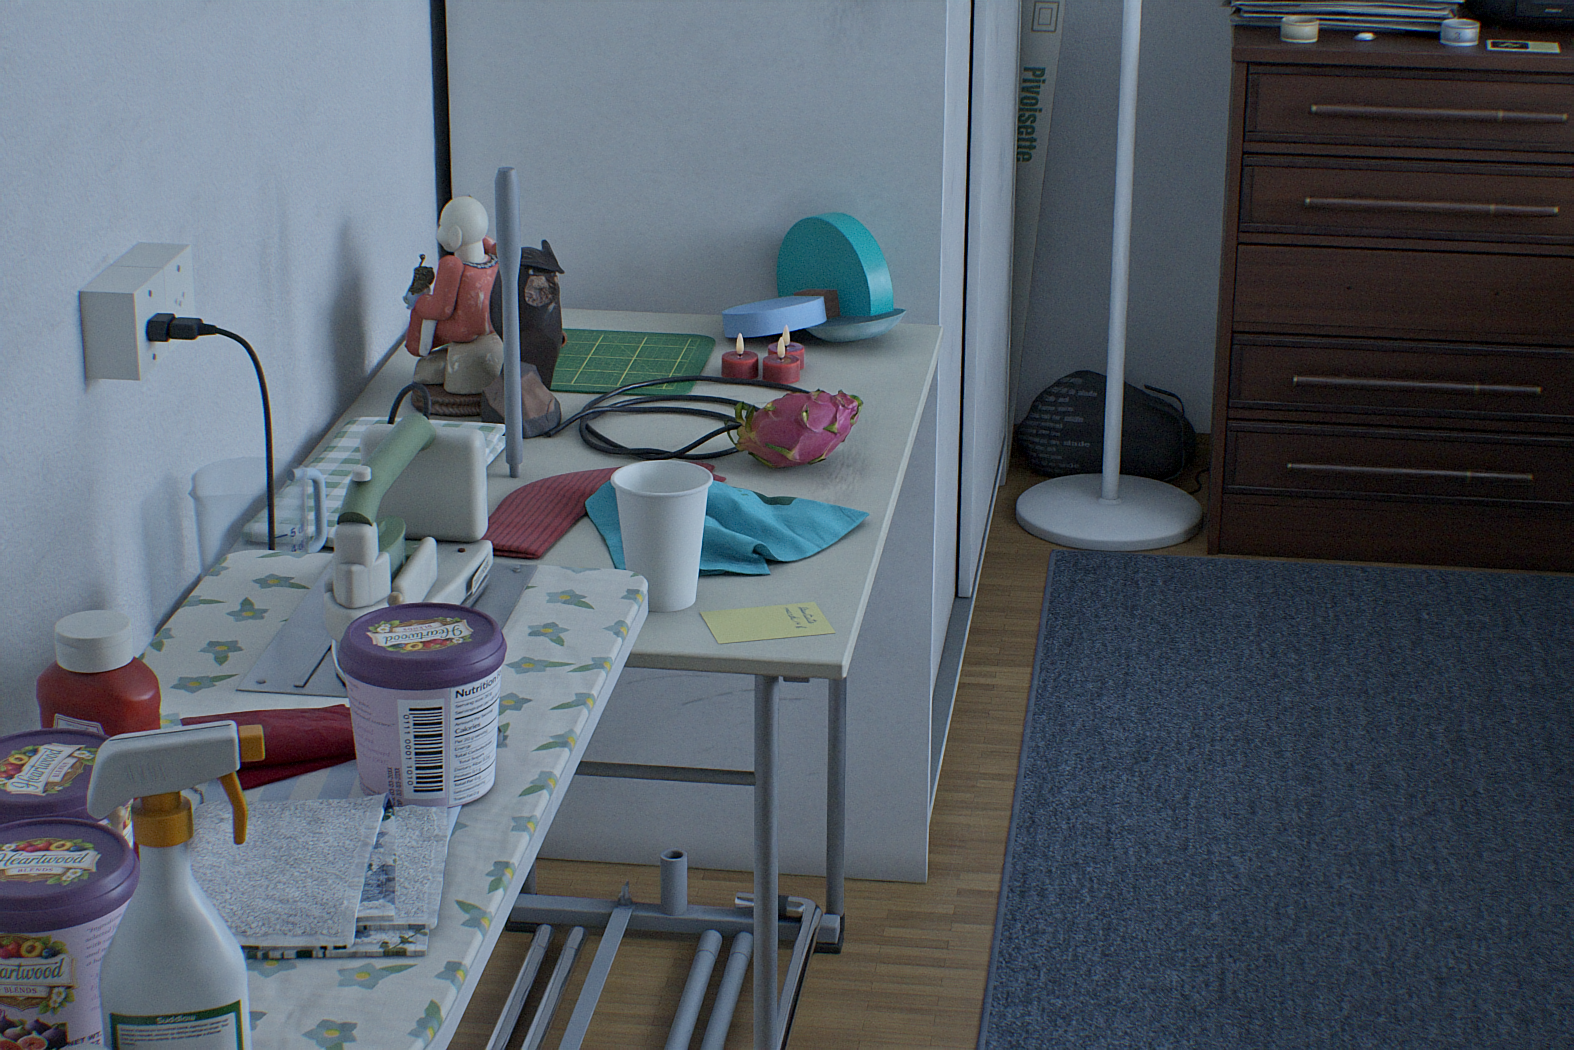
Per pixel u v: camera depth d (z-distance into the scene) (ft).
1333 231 15.665
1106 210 17.258
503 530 9.608
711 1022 11.616
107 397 8.489
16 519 7.865
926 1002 11.916
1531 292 15.662
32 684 8.037
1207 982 12.046
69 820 6.106
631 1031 11.696
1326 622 15.475
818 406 10.130
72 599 8.299
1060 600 15.726
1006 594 15.837
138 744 5.593
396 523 7.891
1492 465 16.002
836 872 12.336
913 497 12.251
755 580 9.316
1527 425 15.911
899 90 11.692
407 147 11.612
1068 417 17.304
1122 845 13.148
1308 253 15.741
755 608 9.104
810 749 12.690
